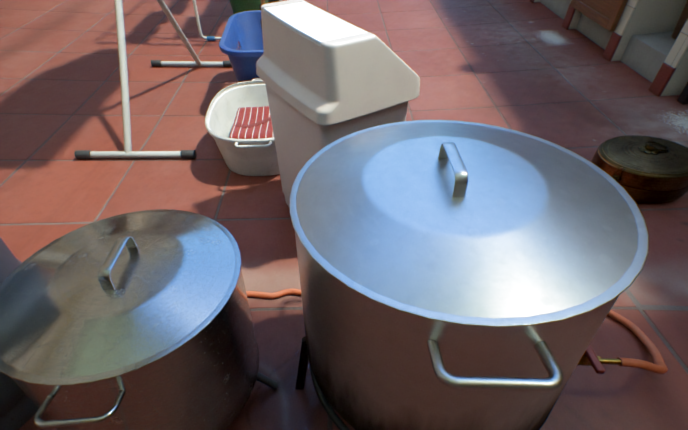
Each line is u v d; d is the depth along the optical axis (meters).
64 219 1.273
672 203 1.255
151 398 0.586
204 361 0.613
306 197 0.549
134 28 2.580
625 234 0.483
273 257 1.129
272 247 1.159
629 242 0.475
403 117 0.977
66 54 2.257
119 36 1.505
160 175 1.437
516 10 2.636
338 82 0.826
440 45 2.287
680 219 1.205
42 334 0.567
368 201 0.509
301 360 0.788
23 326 0.580
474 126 0.676
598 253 0.457
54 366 0.541
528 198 0.501
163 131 1.665
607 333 0.941
